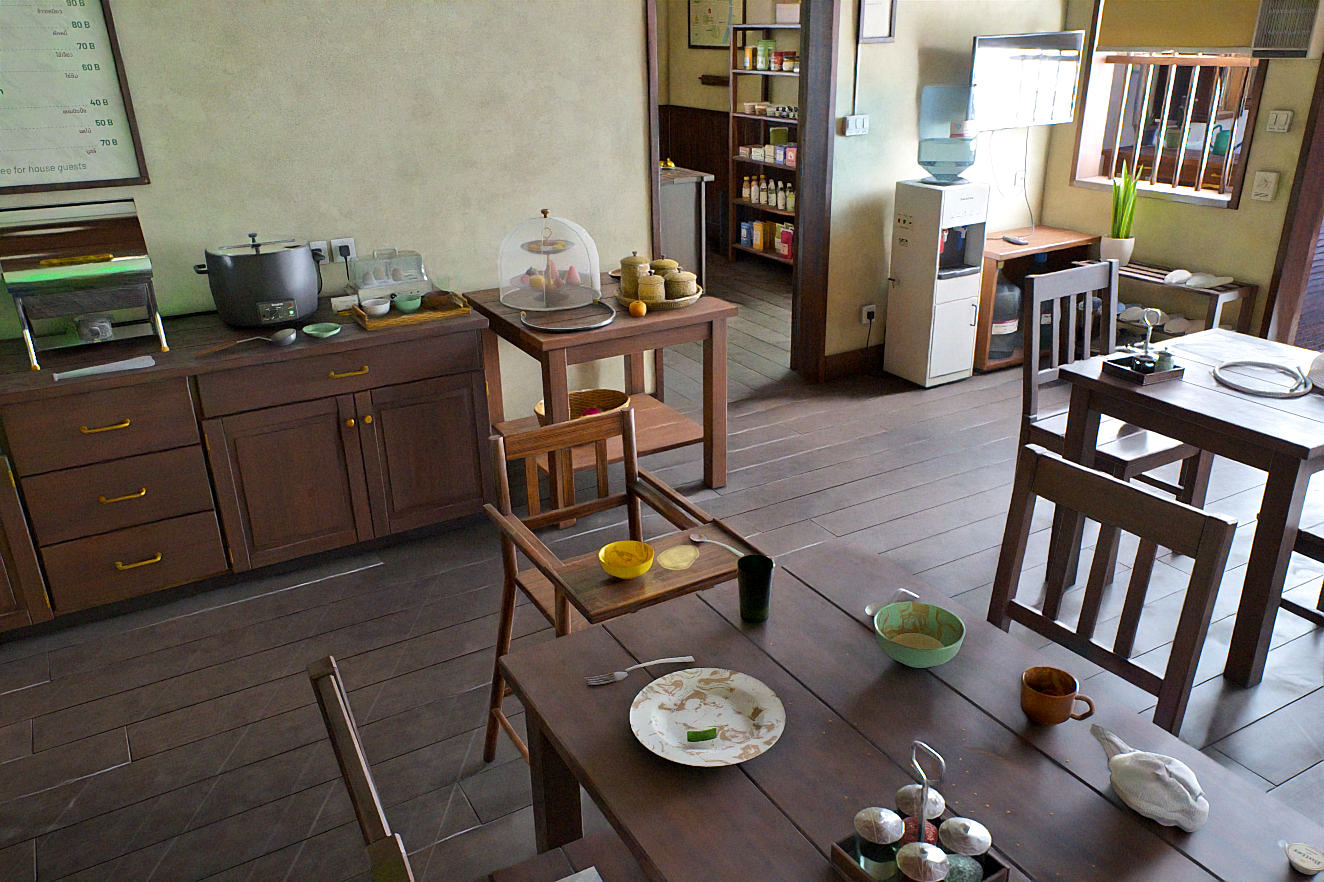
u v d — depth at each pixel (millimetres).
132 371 3094
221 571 3435
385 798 2544
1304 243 4657
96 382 3027
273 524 3450
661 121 8827
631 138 4326
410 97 3830
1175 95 7662
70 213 3133
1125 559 3561
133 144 3436
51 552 3137
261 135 3624
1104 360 3103
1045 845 1372
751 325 6286
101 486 3145
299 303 3485
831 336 5236
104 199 3243
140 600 3375
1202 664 2996
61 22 3240
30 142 3298
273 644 3178
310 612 3343
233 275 3371
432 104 3877
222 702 2917
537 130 4112
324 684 1401
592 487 4179
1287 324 4808
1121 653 1979
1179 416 2841
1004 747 1550
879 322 5369
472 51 3888
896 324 5231
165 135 3481
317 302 3603
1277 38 4459
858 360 5362
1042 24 5258
